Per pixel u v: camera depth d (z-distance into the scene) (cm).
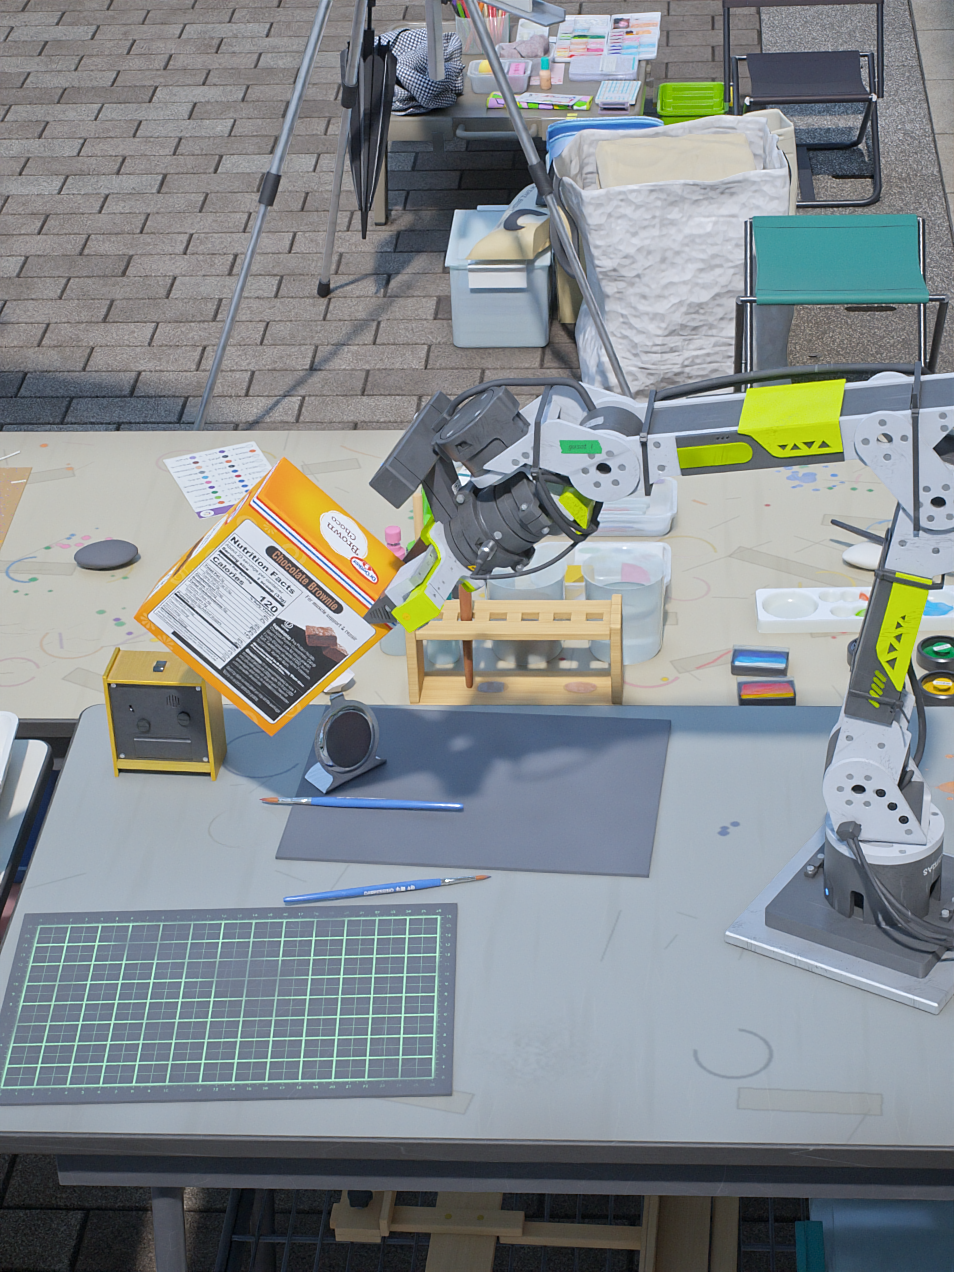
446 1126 212.8
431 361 495.2
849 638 277.4
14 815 257.3
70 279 532.1
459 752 255.2
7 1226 313.4
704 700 269.0
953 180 554.7
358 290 522.0
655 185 448.5
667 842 242.7
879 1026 220.7
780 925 229.4
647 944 230.7
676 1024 221.9
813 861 233.9
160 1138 213.4
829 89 544.0
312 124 594.4
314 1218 312.4
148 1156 218.3
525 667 275.3
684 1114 212.9
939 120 581.9
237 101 608.2
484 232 500.7
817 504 300.7
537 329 495.9
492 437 213.4
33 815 259.2
